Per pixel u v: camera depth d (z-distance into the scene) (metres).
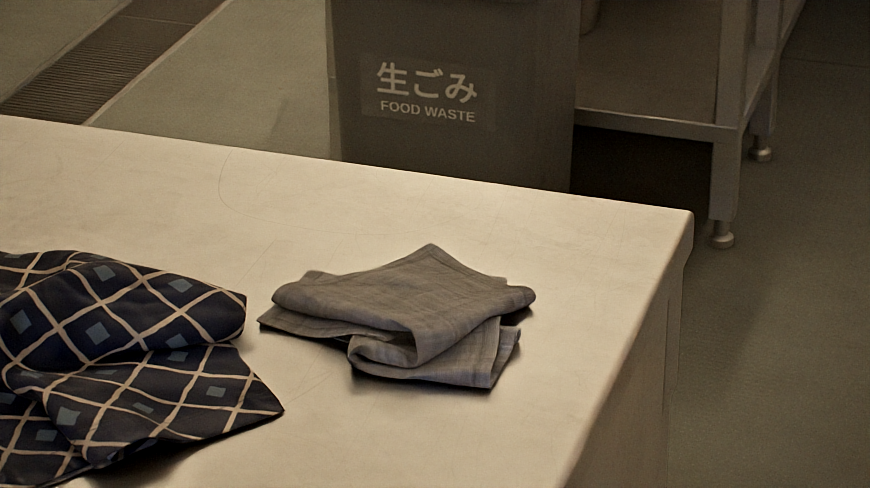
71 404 1.058
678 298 1.301
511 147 2.668
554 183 2.845
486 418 1.079
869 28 3.821
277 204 1.302
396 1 2.618
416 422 1.076
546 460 1.044
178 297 1.148
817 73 3.634
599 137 3.402
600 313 1.177
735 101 2.938
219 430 1.066
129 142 1.386
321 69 3.664
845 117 3.467
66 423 1.048
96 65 3.693
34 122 1.416
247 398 1.093
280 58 3.710
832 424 2.626
